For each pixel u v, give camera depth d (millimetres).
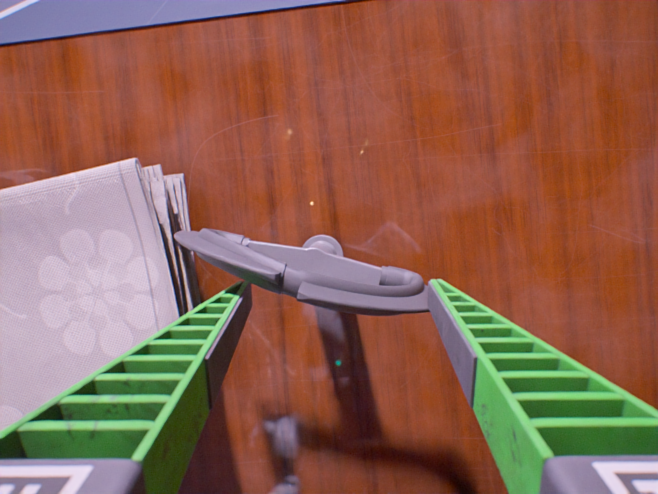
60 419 108
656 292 300
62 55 311
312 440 315
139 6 306
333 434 314
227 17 305
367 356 311
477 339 138
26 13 310
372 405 312
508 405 106
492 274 304
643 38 293
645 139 295
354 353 311
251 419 317
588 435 98
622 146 296
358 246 308
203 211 311
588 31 294
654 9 292
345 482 316
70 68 311
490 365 122
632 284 300
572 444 99
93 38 309
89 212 261
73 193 258
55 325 268
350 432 314
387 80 302
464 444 310
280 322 312
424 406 310
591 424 97
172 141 310
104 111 311
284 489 318
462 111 300
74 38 310
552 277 302
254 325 313
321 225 308
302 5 301
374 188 305
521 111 298
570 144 298
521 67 297
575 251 301
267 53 304
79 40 310
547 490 86
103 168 256
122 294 265
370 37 301
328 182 306
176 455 106
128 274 265
